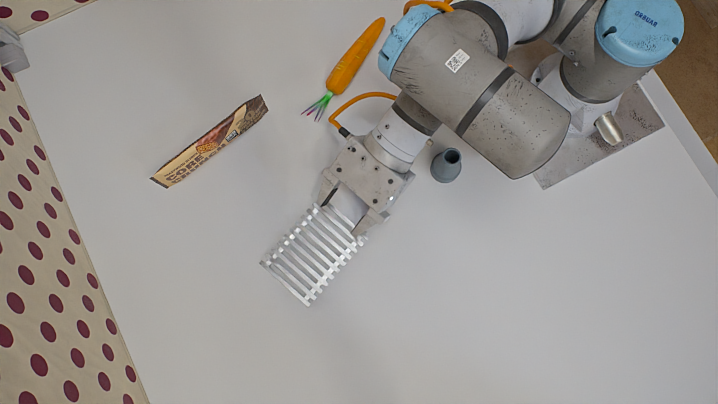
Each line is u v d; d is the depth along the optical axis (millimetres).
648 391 672
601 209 719
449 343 685
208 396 672
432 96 444
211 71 760
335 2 782
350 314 692
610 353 682
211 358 681
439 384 674
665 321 690
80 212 720
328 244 710
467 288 698
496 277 701
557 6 541
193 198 723
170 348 684
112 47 768
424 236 712
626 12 540
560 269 703
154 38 771
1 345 463
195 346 684
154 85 756
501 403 670
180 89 755
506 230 714
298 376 677
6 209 574
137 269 704
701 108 1515
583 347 683
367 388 674
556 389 673
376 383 675
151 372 678
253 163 733
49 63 763
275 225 716
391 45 442
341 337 686
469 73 426
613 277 701
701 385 674
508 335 686
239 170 731
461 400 671
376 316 691
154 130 743
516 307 693
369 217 648
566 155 724
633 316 691
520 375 676
